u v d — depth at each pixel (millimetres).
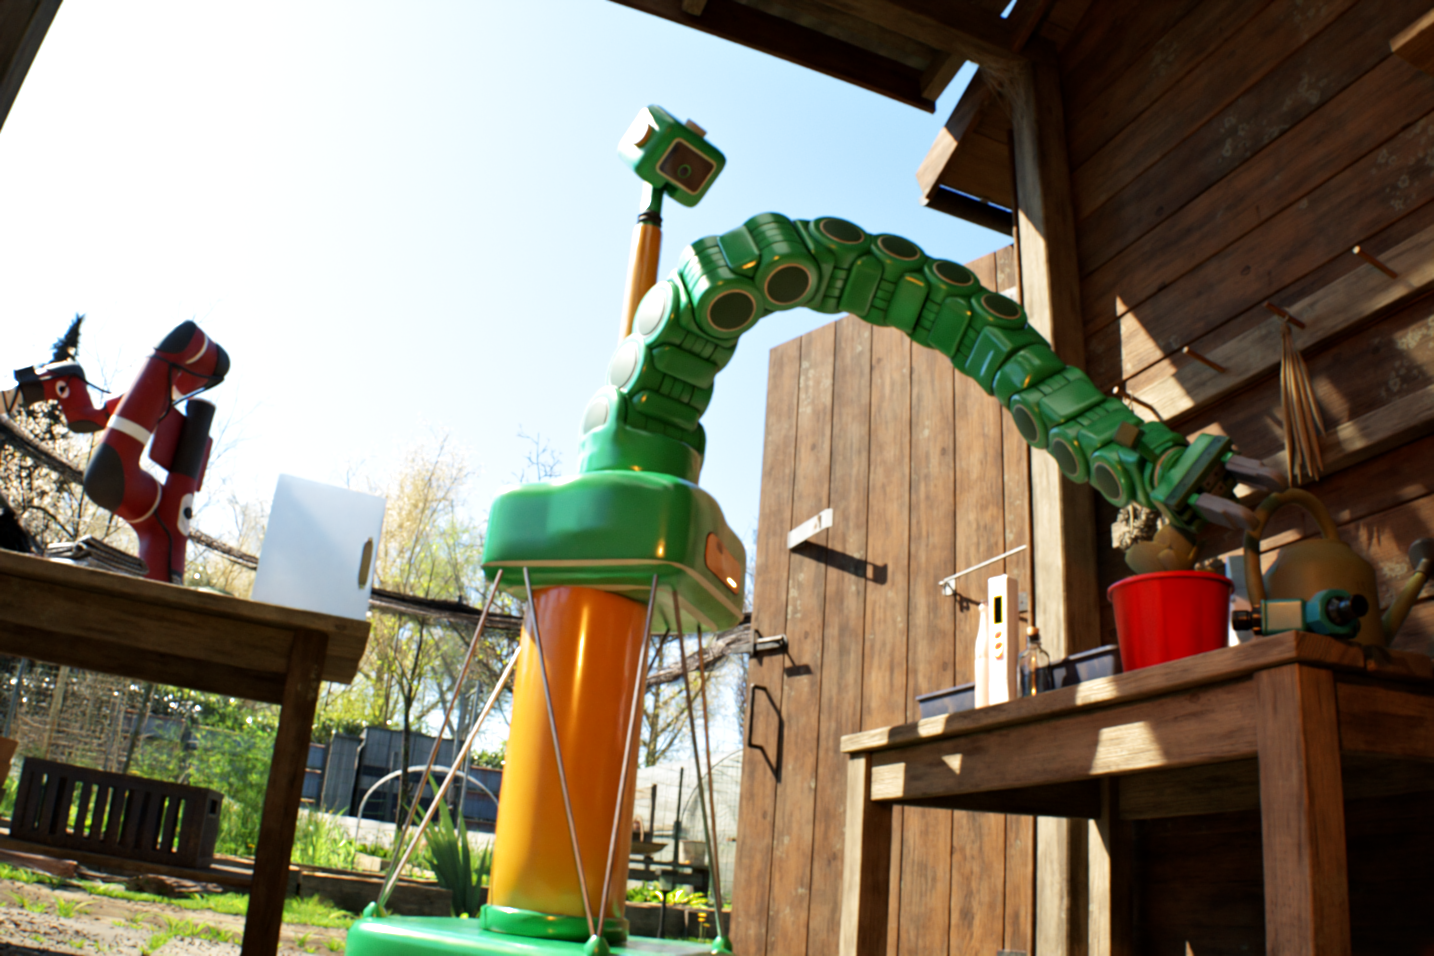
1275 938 781
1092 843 1624
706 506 1362
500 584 1364
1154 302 1905
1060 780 1106
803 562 2922
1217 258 1765
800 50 2461
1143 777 1581
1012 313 1377
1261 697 859
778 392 3235
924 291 1405
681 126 1762
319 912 4334
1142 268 1952
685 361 1434
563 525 1329
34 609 1919
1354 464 1413
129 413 2417
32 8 1452
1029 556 2089
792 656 2840
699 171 1814
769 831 2699
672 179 1802
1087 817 1612
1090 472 1233
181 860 2017
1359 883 1249
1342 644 850
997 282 2704
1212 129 1830
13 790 6508
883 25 2239
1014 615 1328
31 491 16637
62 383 2613
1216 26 1855
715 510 1388
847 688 2657
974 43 2262
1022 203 2207
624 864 1259
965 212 2663
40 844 1878
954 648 2448
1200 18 1905
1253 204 1697
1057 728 1122
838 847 2513
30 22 1448
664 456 1392
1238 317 1692
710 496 1387
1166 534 1115
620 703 1300
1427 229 1329
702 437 1485
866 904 1408
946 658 2455
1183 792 1495
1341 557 1013
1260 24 1746
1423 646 1247
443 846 5027
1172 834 1581
